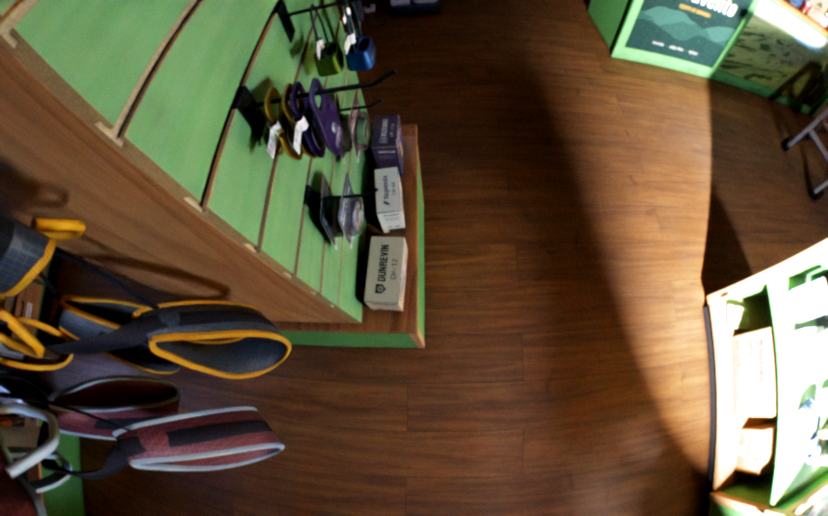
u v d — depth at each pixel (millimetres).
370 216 899
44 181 187
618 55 1718
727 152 1448
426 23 1973
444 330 1356
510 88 1710
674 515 945
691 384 1130
